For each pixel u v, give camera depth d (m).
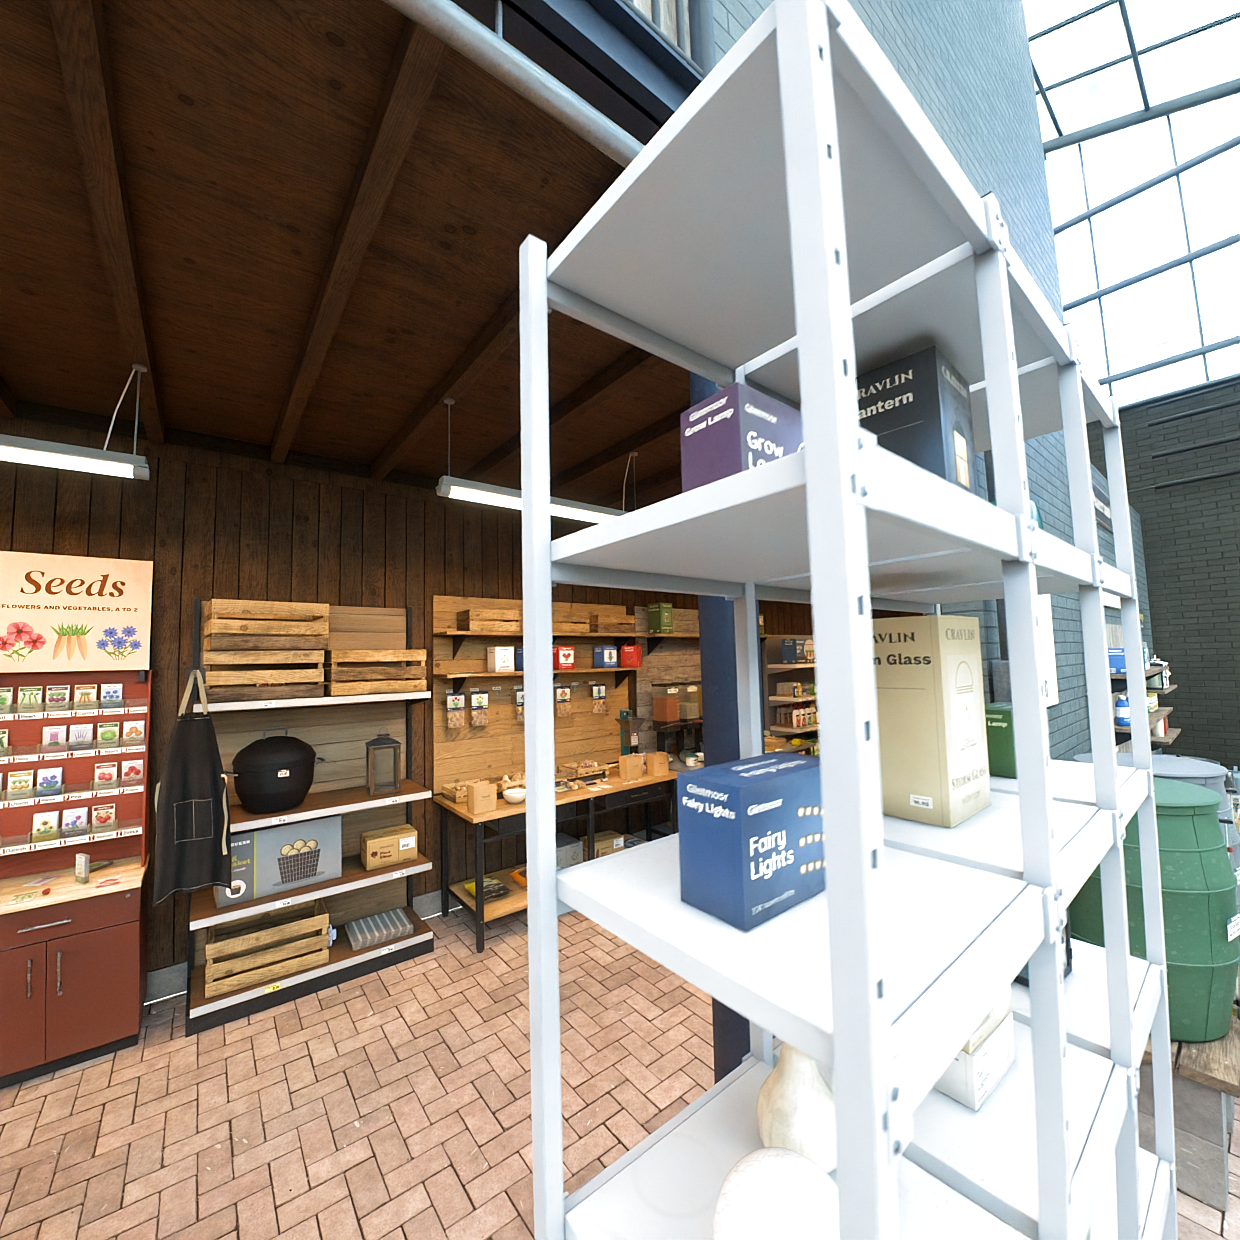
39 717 2.520
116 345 2.199
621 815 4.810
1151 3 4.406
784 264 0.635
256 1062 2.318
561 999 2.745
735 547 0.568
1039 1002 0.533
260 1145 1.899
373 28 1.116
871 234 0.590
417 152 1.409
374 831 3.308
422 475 3.888
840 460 0.314
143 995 2.568
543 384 0.633
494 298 2.009
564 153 1.427
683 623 5.459
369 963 3.006
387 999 2.768
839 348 0.322
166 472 2.959
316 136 1.352
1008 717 0.986
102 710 2.667
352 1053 2.374
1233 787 3.324
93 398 2.623
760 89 0.432
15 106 1.225
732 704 1.274
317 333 2.027
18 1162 1.806
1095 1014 0.861
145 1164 1.814
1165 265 5.264
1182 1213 1.546
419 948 3.184
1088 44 4.884
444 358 2.400
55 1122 1.981
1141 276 5.411
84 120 1.181
